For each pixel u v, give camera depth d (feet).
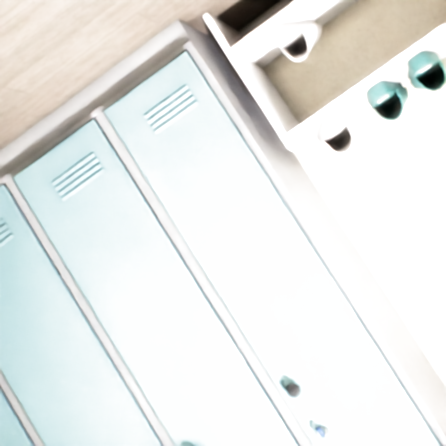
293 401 10.591
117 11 10.071
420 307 11.857
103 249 11.041
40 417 11.168
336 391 10.500
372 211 11.986
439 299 11.814
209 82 10.873
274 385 10.688
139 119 10.974
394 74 11.192
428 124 11.863
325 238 10.927
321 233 10.903
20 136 11.384
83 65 10.719
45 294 11.173
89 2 9.584
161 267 10.903
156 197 10.979
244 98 11.584
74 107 11.256
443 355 11.796
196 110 10.844
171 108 10.901
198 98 10.841
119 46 10.808
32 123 11.288
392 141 11.947
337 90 12.088
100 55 10.739
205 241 10.806
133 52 11.122
